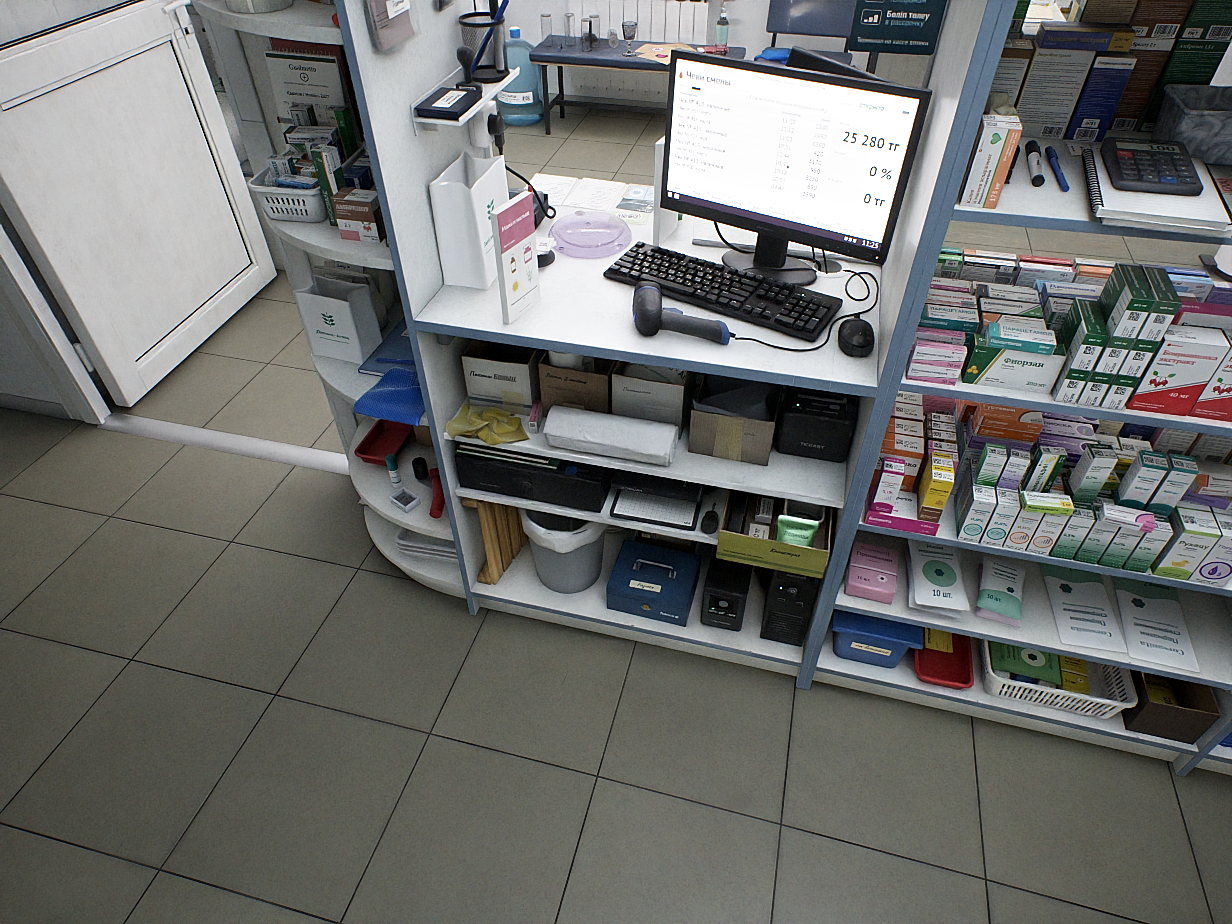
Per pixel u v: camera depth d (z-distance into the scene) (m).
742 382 1.595
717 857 1.599
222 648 1.980
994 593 1.615
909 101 1.230
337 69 1.542
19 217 2.227
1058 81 1.189
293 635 2.006
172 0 2.611
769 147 1.386
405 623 2.029
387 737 1.797
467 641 1.987
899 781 1.713
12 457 2.519
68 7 2.419
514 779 1.722
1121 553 1.376
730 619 1.850
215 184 2.942
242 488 2.405
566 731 1.803
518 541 2.045
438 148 1.424
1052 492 1.393
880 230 1.357
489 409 1.652
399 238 1.342
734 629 1.871
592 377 1.576
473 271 1.508
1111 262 1.448
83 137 2.386
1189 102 1.198
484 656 1.953
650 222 1.725
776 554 1.556
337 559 2.192
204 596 2.101
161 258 2.739
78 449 2.545
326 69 1.548
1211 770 1.731
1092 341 1.143
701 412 1.521
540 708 1.847
